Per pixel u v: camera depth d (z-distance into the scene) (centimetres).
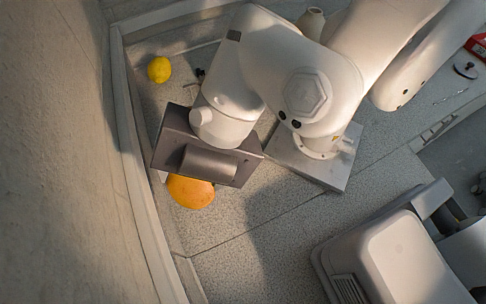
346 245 29.0
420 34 21.5
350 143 51.4
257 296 39.1
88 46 33.5
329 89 15.3
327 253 35.2
